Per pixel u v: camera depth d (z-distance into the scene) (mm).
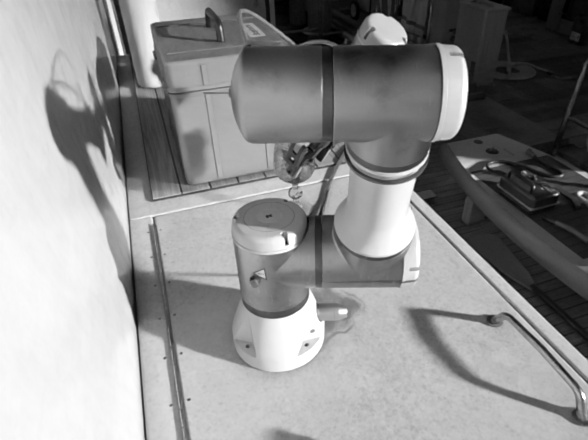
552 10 5288
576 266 1713
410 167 391
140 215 903
